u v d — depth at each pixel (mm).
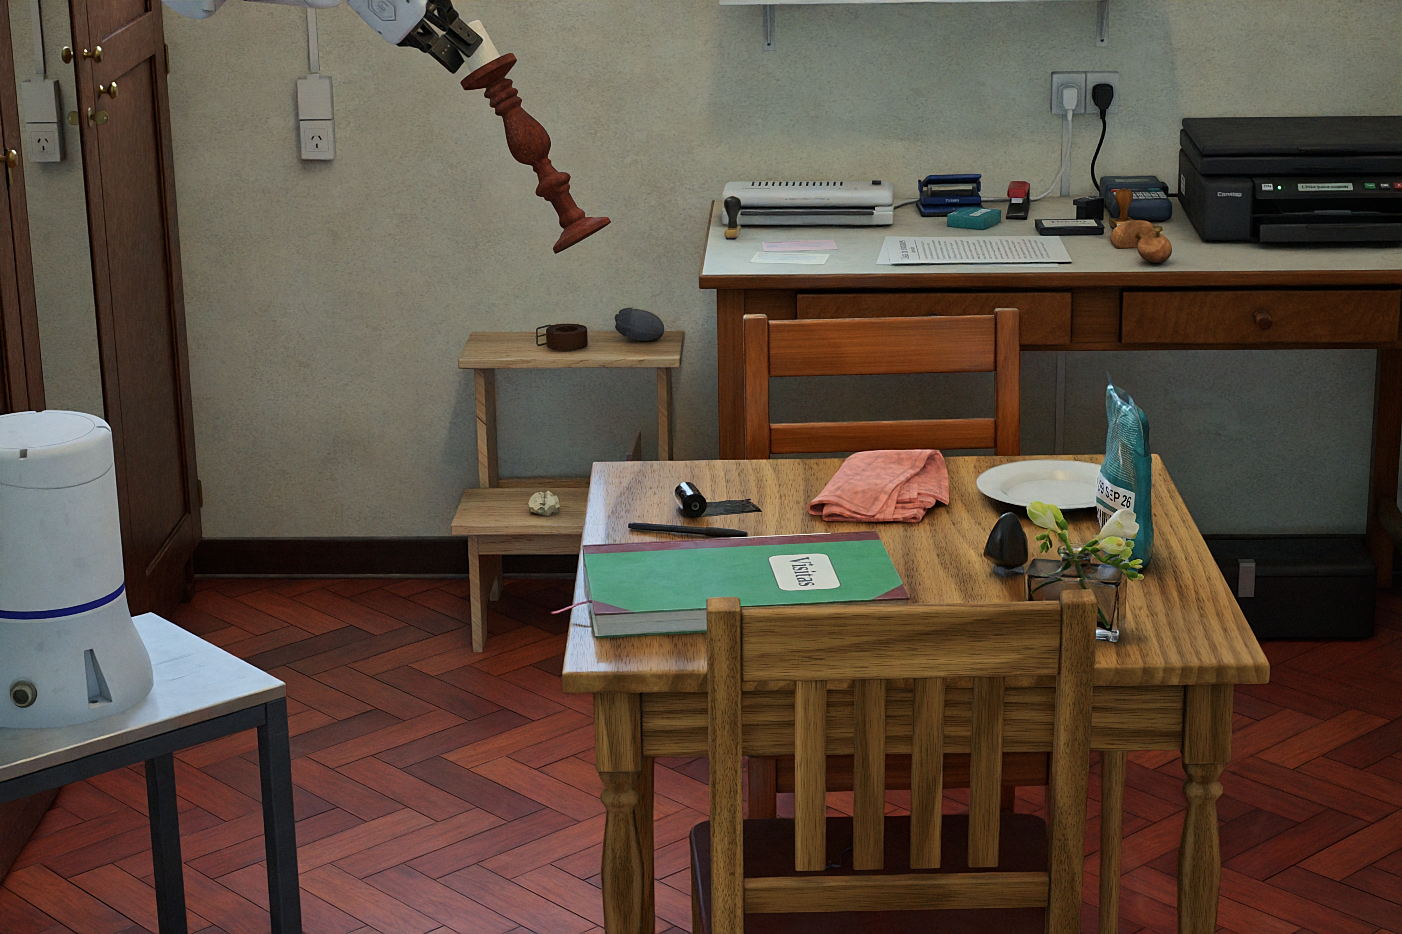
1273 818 4101
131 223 4614
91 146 4328
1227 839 4034
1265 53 4846
